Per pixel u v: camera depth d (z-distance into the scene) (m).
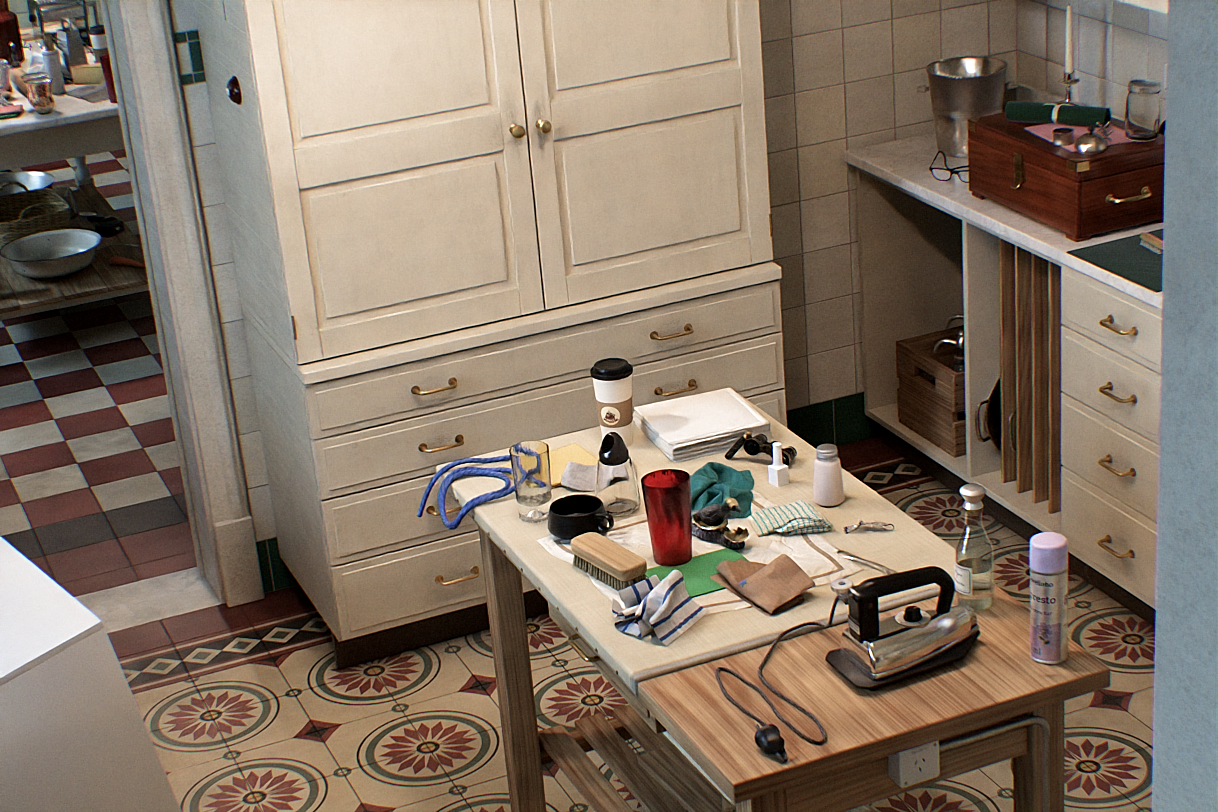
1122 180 4.988
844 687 3.362
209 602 5.615
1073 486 5.152
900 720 3.260
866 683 3.335
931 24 5.861
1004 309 5.429
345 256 4.844
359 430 4.970
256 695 5.148
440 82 4.797
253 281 5.128
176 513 6.143
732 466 4.131
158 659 5.352
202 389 5.369
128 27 5.023
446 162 4.872
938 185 5.485
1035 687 3.317
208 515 5.507
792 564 3.626
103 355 7.384
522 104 4.888
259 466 5.510
